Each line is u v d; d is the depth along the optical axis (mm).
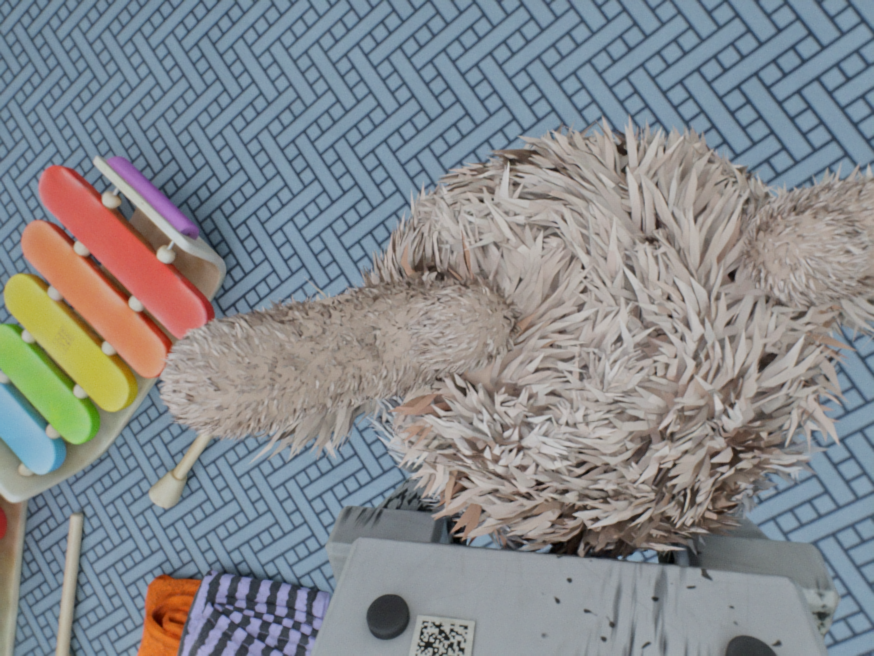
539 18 364
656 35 345
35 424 433
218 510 459
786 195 75
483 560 86
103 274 411
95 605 503
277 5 417
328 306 69
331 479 427
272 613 431
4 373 439
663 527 81
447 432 81
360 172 406
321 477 430
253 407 58
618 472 74
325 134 412
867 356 323
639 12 347
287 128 420
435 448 85
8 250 508
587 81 358
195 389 57
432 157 390
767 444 80
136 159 461
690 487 74
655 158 83
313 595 429
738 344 73
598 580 81
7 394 438
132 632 493
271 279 432
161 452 472
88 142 474
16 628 533
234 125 433
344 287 415
